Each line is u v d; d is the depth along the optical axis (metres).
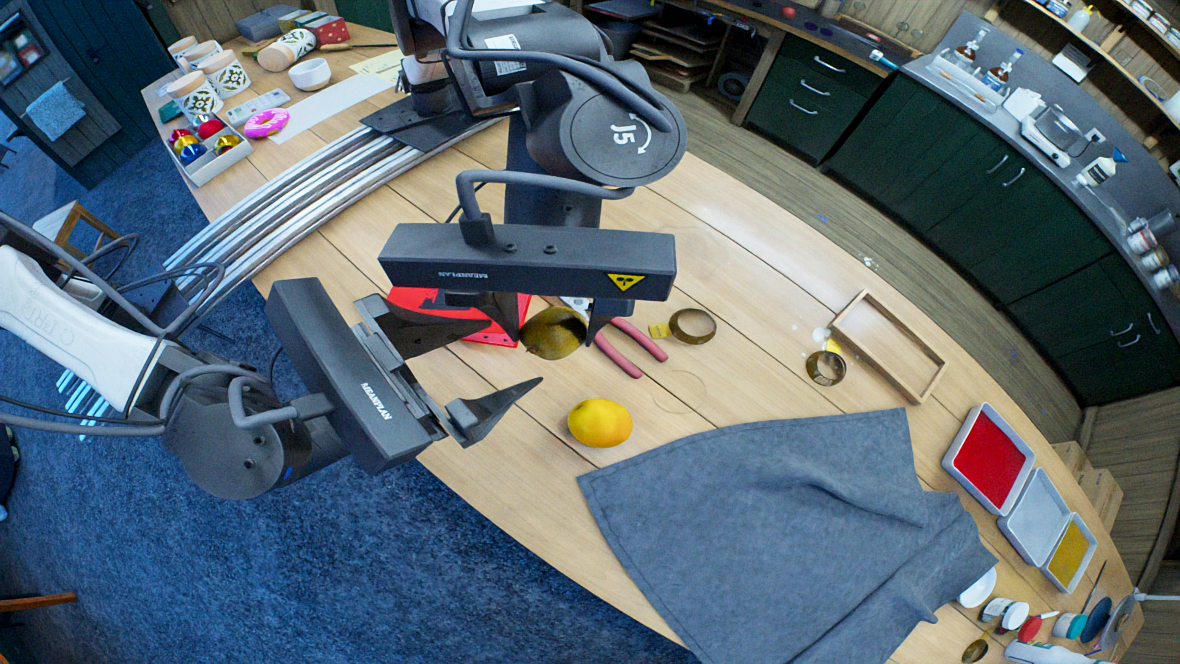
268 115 0.676
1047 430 1.453
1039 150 1.019
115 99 1.375
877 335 0.573
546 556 0.449
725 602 0.429
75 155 1.414
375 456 0.173
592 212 0.251
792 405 0.533
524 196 0.239
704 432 0.511
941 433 0.527
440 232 0.191
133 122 1.640
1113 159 0.836
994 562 0.412
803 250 0.627
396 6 0.265
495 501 0.471
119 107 1.451
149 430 0.165
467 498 0.470
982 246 1.503
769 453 0.500
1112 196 1.032
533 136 0.189
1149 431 0.922
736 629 0.414
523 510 0.469
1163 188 0.725
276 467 0.169
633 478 0.486
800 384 0.544
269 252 0.551
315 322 0.192
